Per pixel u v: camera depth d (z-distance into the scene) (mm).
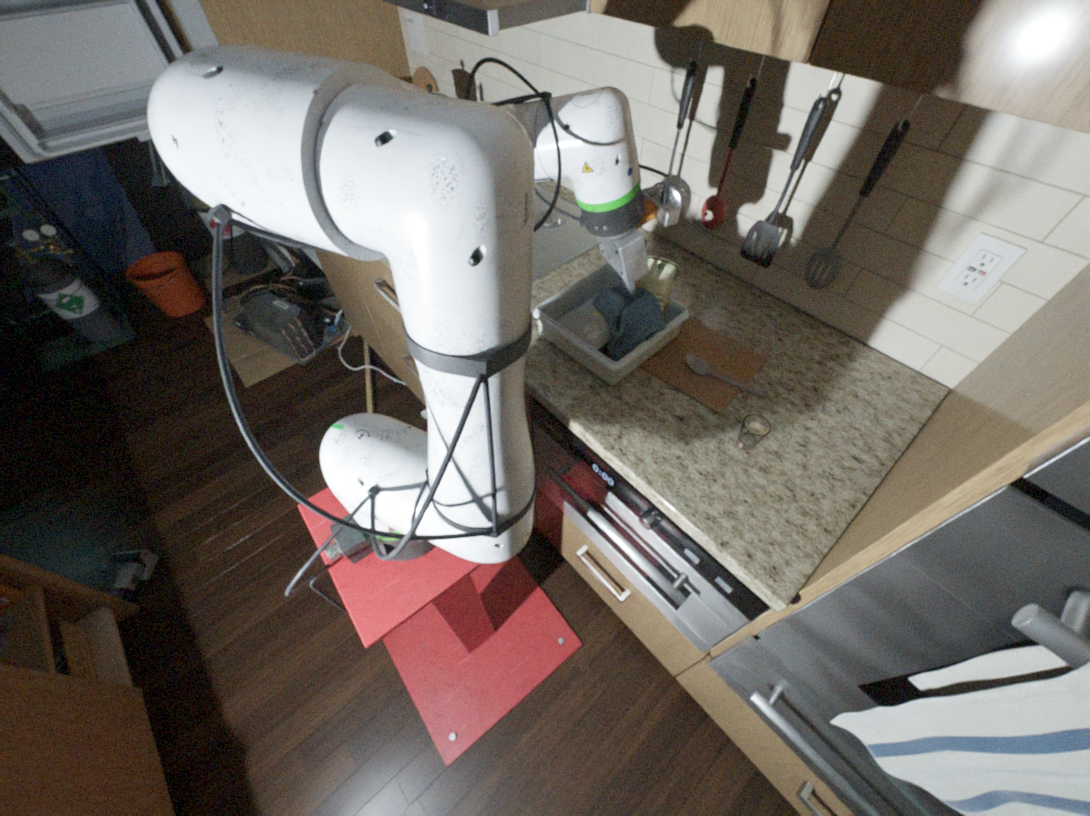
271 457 1916
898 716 503
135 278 2376
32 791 871
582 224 764
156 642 1476
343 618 1518
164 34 1716
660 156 1156
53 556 1657
